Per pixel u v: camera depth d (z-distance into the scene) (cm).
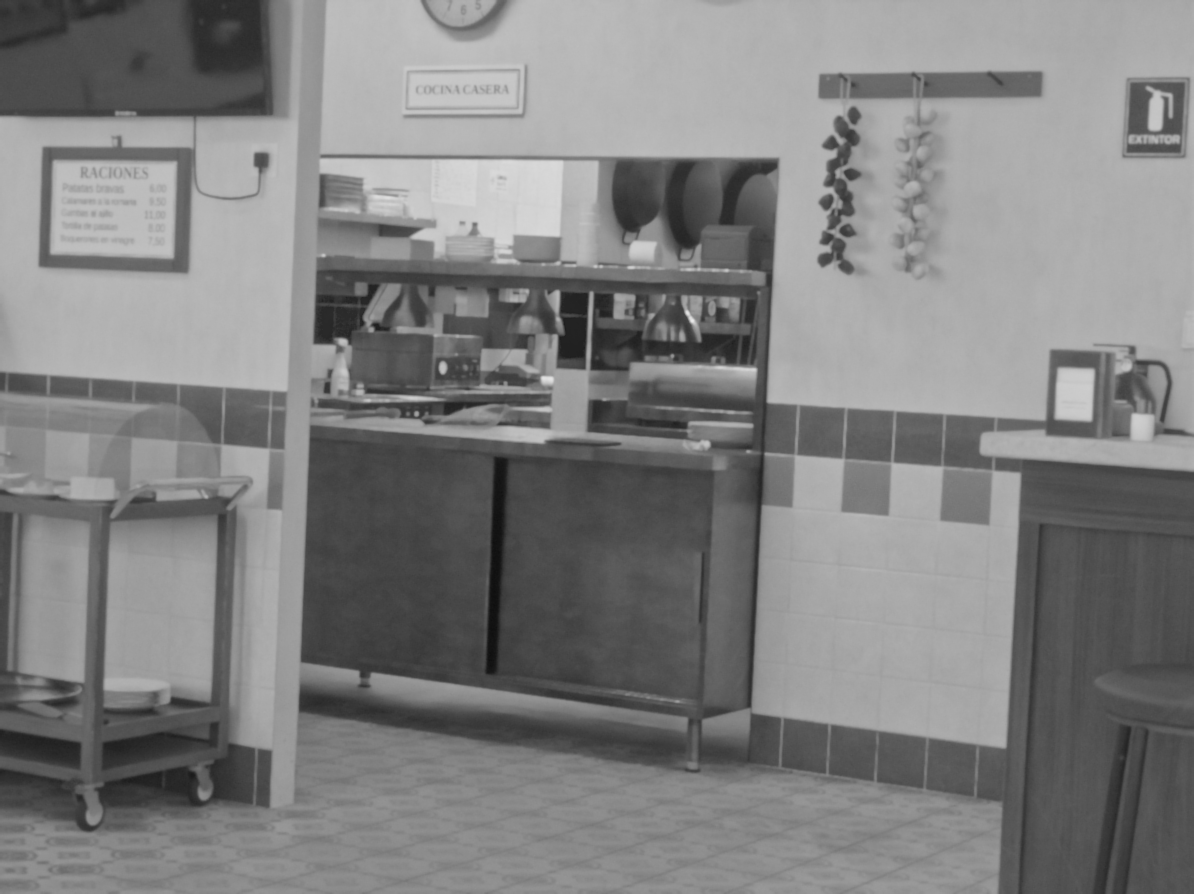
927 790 672.8
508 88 737.8
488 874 547.3
